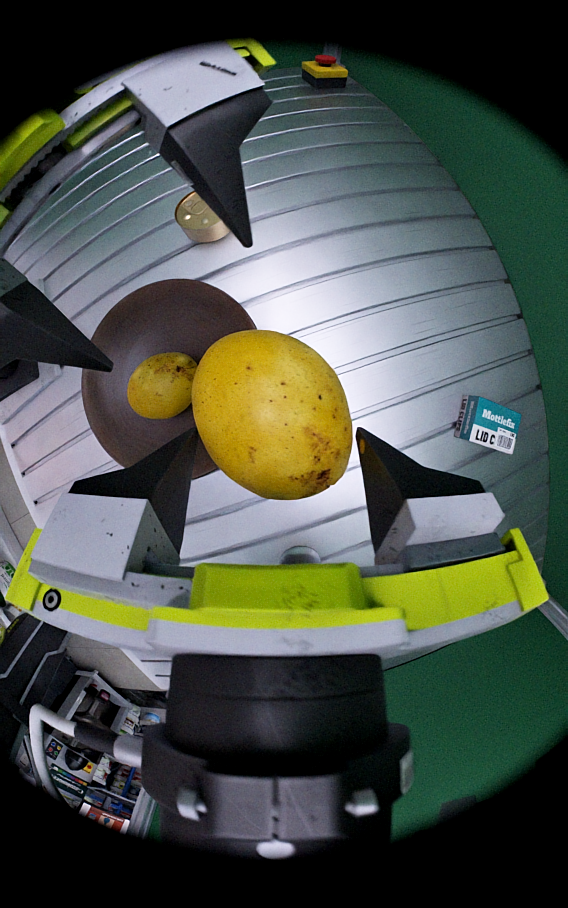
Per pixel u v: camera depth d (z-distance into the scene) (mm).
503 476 346
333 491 362
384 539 96
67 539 67
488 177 181
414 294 303
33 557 61
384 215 279
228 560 392
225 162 59
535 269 217
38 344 75
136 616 62
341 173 265
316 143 251
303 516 371
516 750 121
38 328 71
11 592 58
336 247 296
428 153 235
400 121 217
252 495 368
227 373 112
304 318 319
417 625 60
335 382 125
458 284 293
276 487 123
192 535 386
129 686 1680
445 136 179
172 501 102
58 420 361
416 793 145
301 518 372
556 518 331
